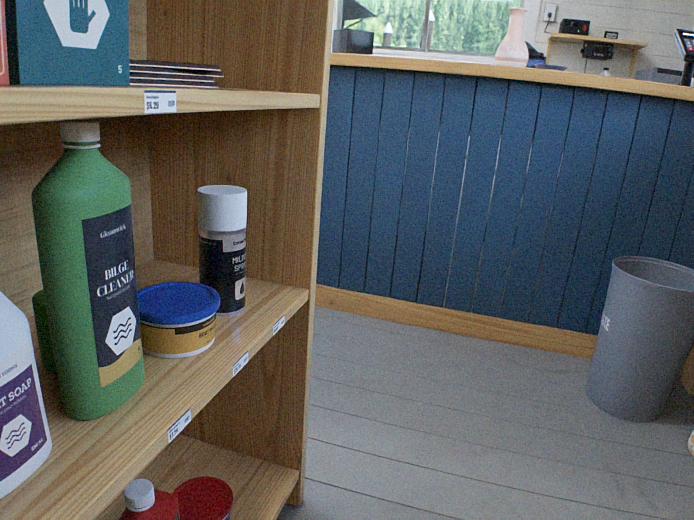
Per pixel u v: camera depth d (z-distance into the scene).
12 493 0.358
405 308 1.807
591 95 1.424
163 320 0.548
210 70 0.588
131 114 0.344
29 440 0.372
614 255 1.541
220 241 0.656
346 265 1.831
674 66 2.983
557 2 3.083
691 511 0.994
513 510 0.998
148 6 0.746
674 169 1.413
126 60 0.431
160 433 0.450
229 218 0.650
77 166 0.397
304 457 0.946
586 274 1.586
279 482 0.907
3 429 0.344
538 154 1.521
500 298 1.697
